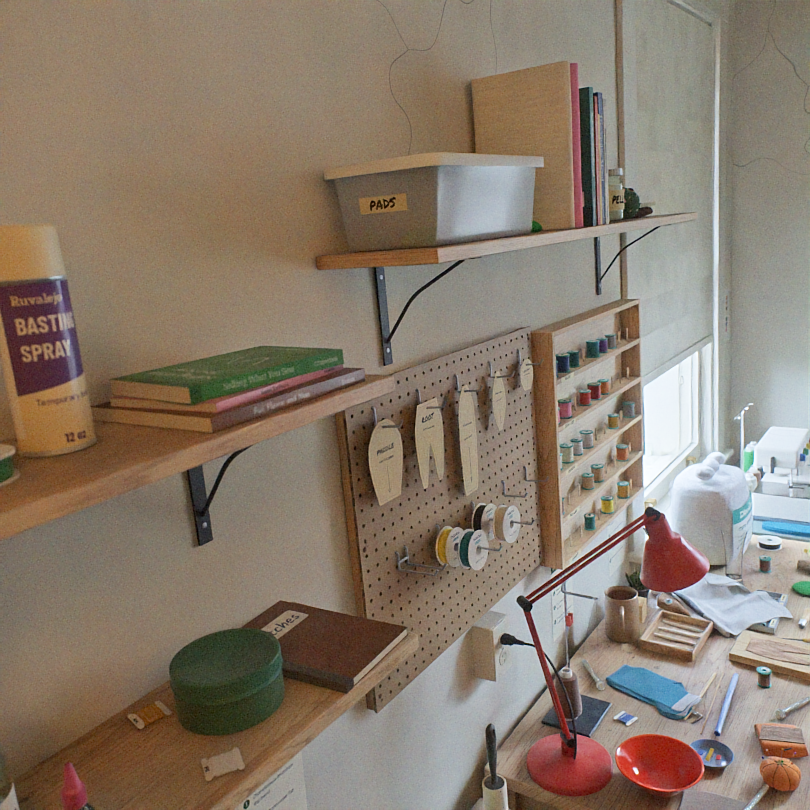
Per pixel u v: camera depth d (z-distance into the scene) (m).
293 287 1.104
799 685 1.779
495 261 1.585
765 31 2.999
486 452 1.548
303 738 0.837
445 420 1.414
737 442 3.404
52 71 0.798
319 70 1.124
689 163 2.672
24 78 0.776
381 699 1.301
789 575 2.287
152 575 0.932
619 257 2.169
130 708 0.907
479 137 1.455
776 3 2.959
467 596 1.517
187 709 0.845
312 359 0.865
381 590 1.279
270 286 1.066
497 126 1.430
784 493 2.639
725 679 1.822
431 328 1.403
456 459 1.454
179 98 0.927
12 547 0.790
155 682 0.945
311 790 1.198
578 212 1.420
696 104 2.703
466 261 1.491
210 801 0.746
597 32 1.949
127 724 0.877
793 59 2.969
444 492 1.425
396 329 1.268
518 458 1.668
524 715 1.818
